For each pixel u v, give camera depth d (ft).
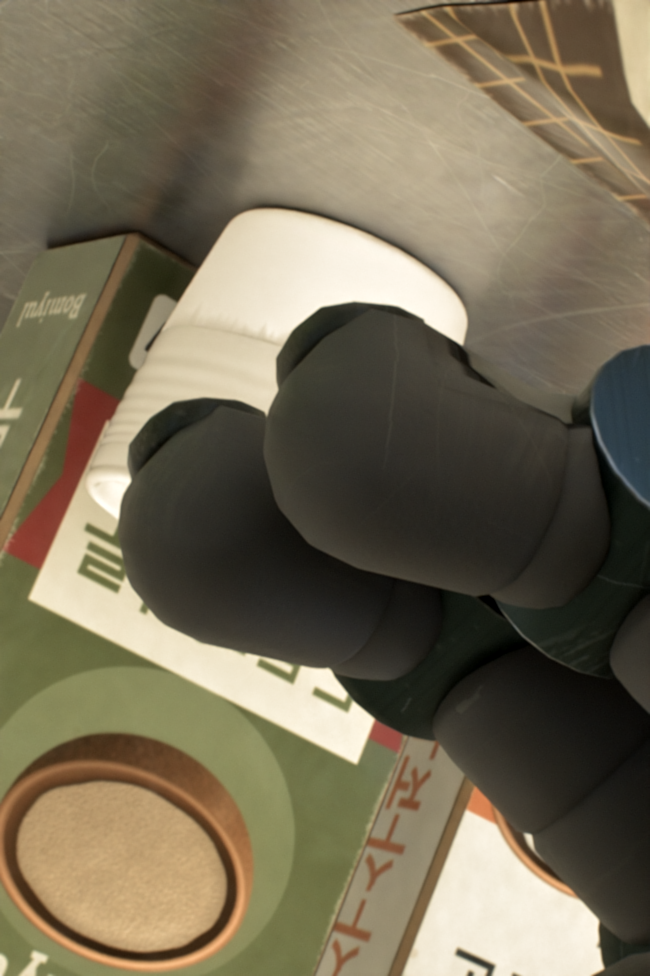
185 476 0.434
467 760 0.463
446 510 0.392
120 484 1.446
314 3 1.101
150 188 1.462
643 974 0.270
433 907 1.772
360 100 1.191
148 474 0.440
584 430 0.401
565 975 1.835
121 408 1.387
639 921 0.454
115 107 1.347
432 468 0.389
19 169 1.533
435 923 1.773
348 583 0.439
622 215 1.197
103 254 1.572
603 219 1.212
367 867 1.855
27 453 1.518
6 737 1.502
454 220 1.301
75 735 1.529
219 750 1.590
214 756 1.588
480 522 0.395
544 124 0.946
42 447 1.516
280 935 1.619
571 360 1.452
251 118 1.277
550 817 0.456
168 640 1.567
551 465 0.396
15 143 1.484
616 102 0.834
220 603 0.434
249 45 1.181
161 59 1.247
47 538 1.516
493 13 0.865
